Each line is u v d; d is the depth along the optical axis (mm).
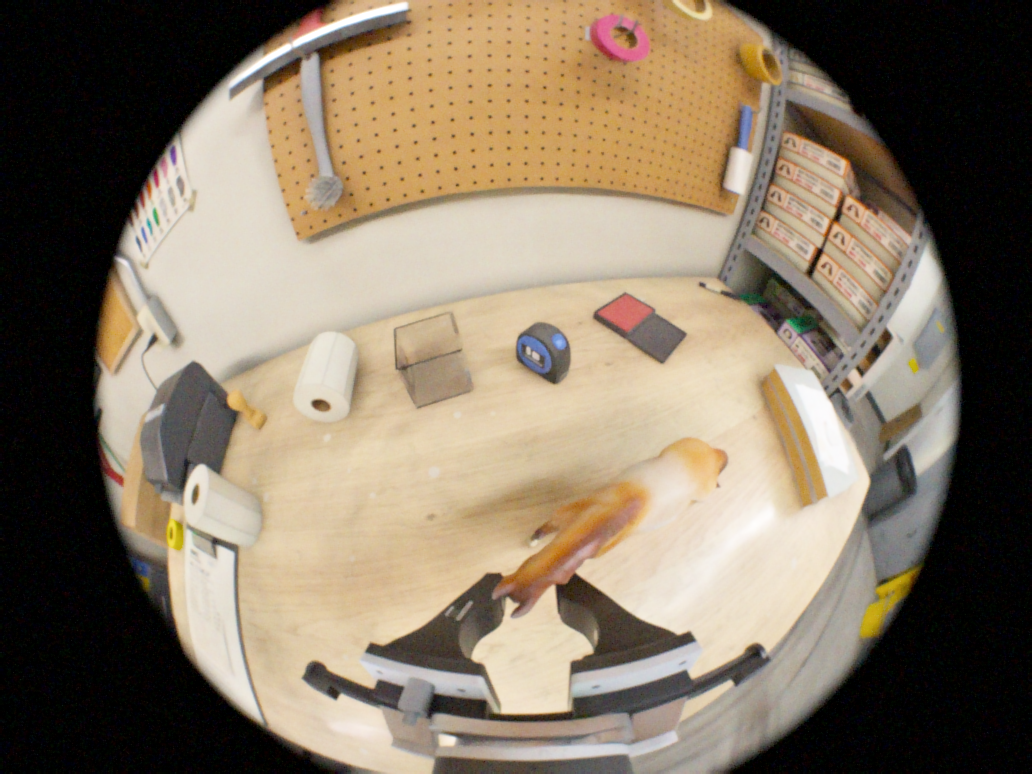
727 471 266
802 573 157
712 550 209
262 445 268
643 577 202
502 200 352
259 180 158
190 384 176
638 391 343
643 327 423
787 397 282
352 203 256
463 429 305
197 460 171
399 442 291
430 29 85
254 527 182
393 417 312
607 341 402
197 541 127
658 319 441
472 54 137
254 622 108
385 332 414
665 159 312
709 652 133
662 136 274
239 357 345
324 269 328
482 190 330
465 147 253
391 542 220
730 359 390
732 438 295
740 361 389
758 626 135
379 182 251
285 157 151
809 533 189
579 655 156
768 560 185
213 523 119
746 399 336
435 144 236
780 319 601
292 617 137
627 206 406
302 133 139
